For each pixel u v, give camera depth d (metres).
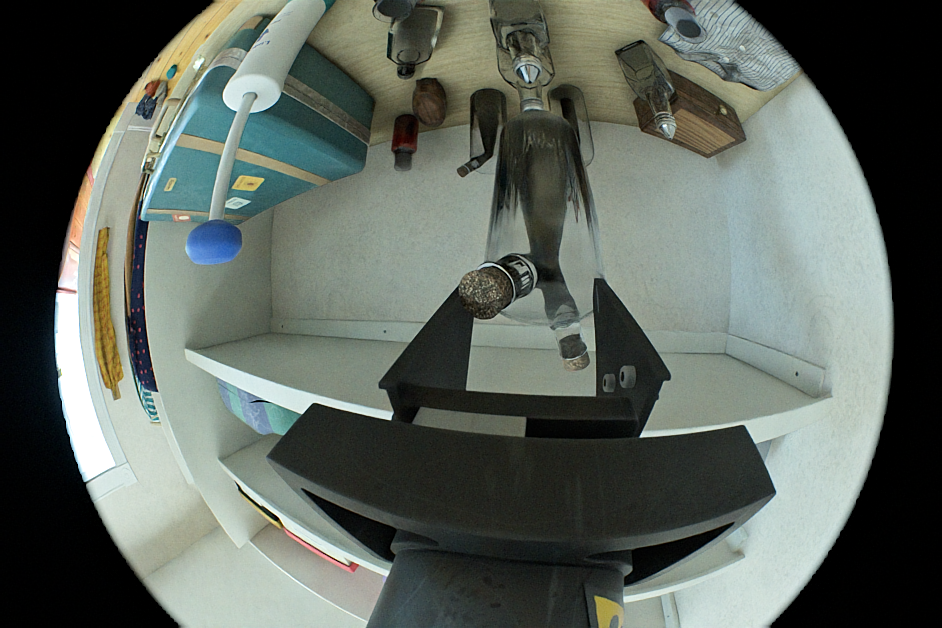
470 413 0.052
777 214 0.197
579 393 0.282
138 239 0.203
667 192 0.396
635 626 0.232
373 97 0.333
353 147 0.320
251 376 0.270
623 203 0.427
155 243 0.249
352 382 0.315
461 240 0.517
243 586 0.468
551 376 0.344
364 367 0.380
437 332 0.077
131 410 0.410
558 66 0.256
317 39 0.146
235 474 0.401
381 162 0.529
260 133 0.177
